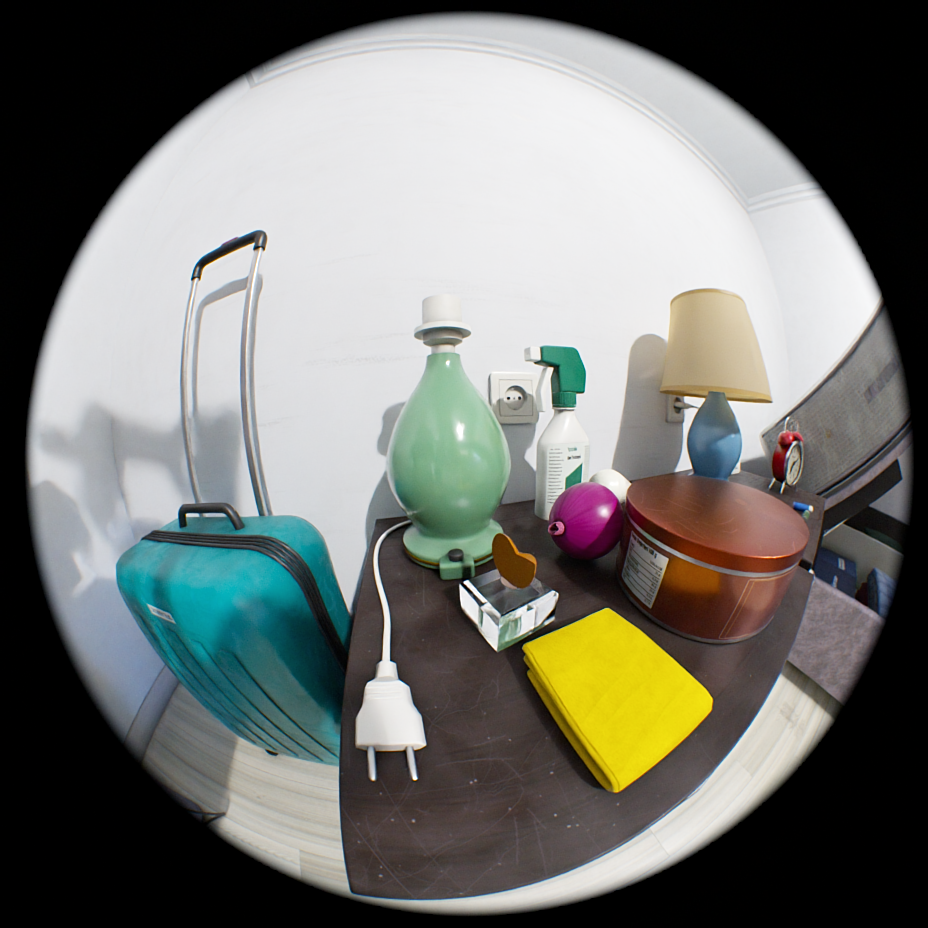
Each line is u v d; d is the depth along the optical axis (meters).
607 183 0.334
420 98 0.179
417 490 0.208
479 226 0.330
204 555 0.164
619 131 0.267
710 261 0.441
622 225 0.370
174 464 0.287
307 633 0.197
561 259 0.369
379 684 0.099
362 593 0.196
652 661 0.090
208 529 0.220
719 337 0.241
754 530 0.099
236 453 0.326
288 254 0.272
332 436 0.361
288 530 0.258
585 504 0.207
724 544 0.099
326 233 0.279
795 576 0.092
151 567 0.112
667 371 0.362
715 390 0.259
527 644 0.124
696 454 0.353
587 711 0.074
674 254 0.410
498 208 0.325
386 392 0.365
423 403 0.214
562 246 0.363
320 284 0.303
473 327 0.370
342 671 0.245
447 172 0.286
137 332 0.179
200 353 0.267
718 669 0.072
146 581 0.098
